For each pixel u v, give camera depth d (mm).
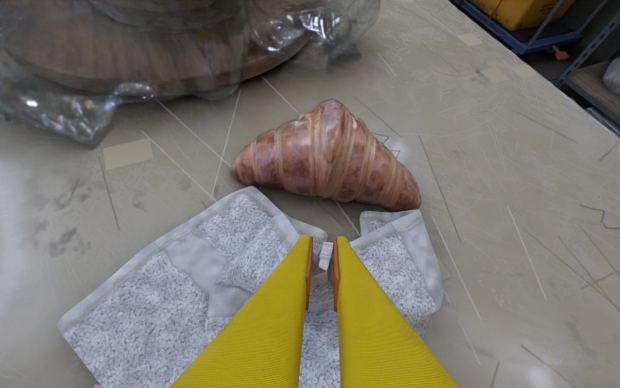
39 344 173
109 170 240
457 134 299
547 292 218
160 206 227
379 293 89
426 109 315
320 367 143
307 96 309
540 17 1734
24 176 231
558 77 1833
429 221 241
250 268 153
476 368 187
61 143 250
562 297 216
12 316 180
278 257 145
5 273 192
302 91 313
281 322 76
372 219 232
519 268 226
